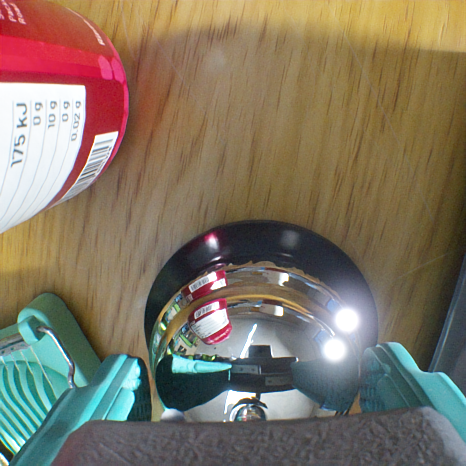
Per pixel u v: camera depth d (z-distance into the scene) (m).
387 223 0.142
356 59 0.128
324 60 0.130
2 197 0.075
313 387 0.111
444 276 0.145
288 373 0.110
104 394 0.097
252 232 0.140
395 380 0.096
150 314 0.153
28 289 0.165
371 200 0.140
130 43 0.135
